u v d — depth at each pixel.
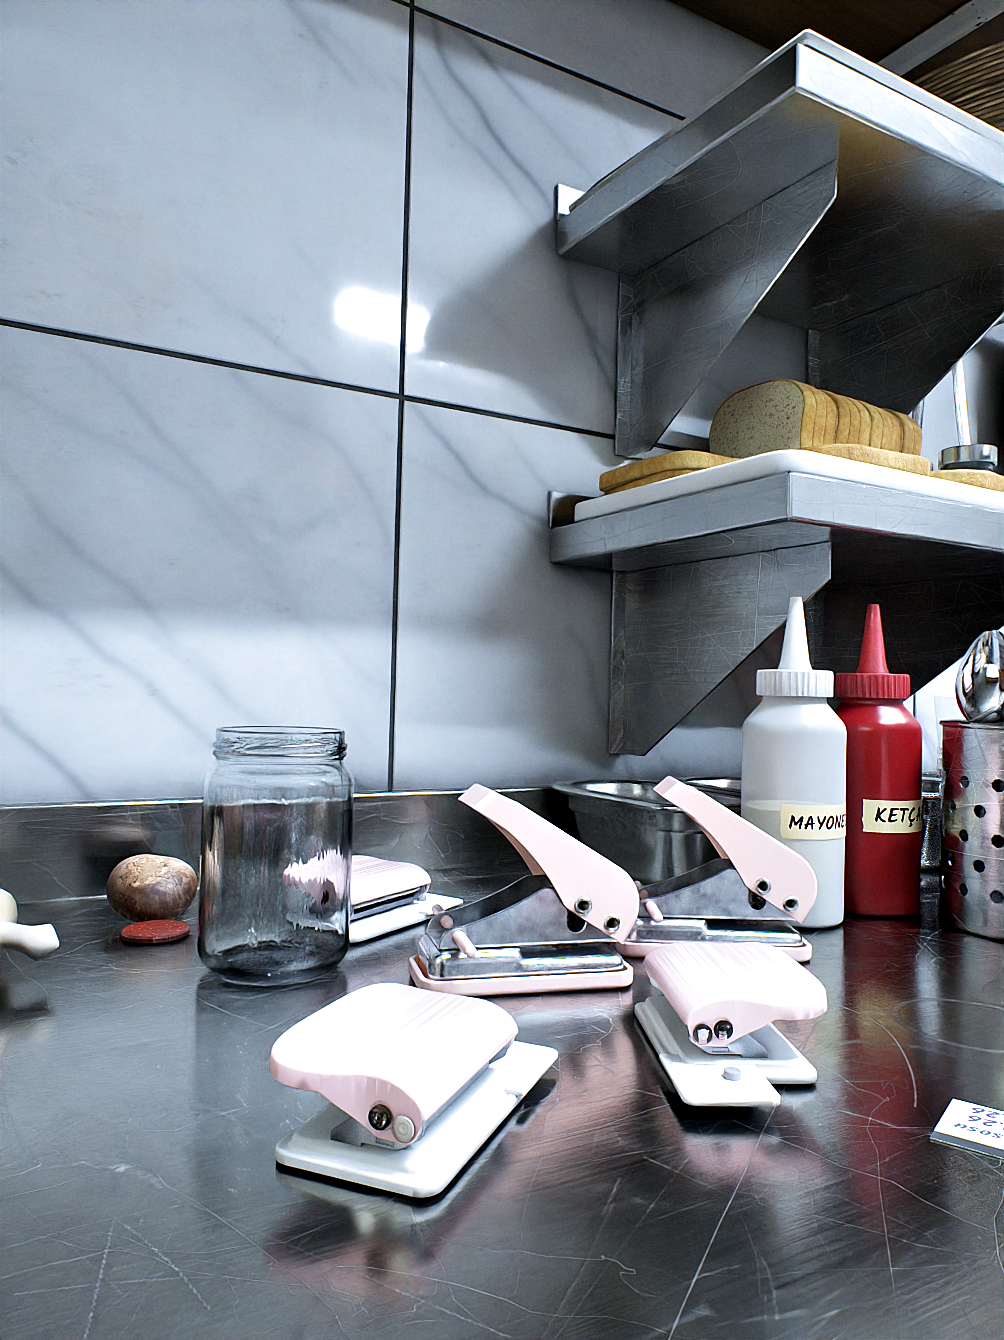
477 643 0.744
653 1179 0.270
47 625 0.592
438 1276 0.223
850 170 0.643
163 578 0.627
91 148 0.608
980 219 0.704
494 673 0.751
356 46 0.698
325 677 0.682
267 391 0.663
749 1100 0.308
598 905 0.441
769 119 0.588
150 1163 0.271
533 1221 0.247
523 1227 0.244
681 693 0.745
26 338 0.588
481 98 0.750
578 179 0.796
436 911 0.470
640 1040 0.376
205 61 0.644
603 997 0.427
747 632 0.685
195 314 0.639
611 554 0.711
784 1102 0.323
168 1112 0.304
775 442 0.761
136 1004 0.403
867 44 0.892
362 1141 0.268
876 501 0.588
